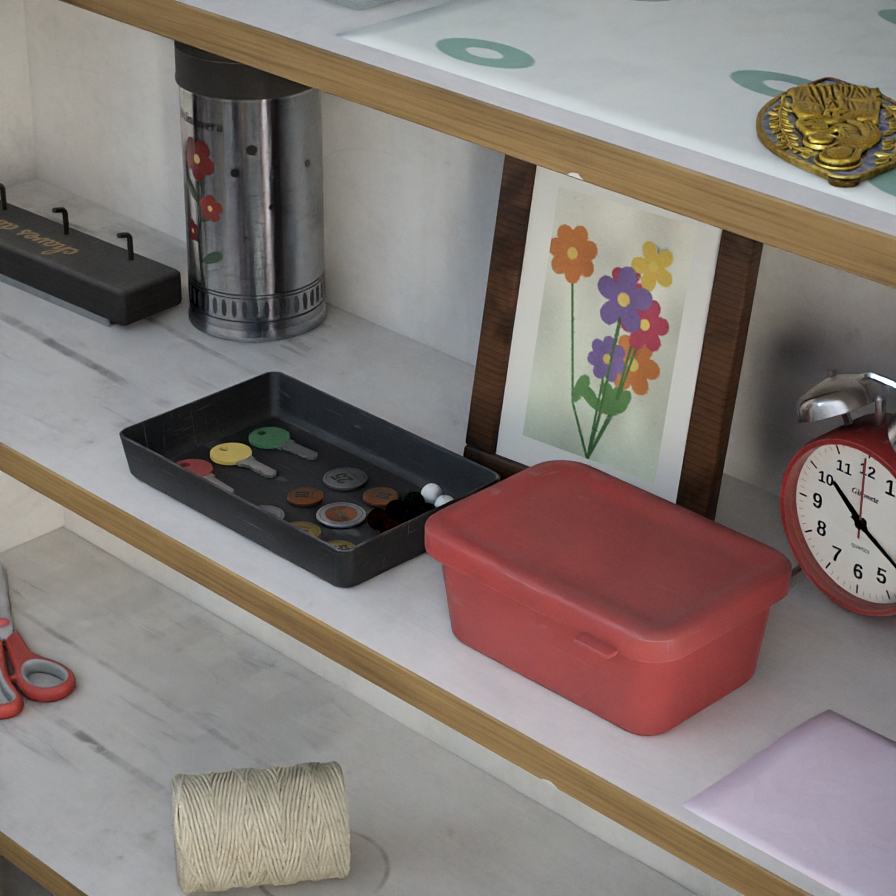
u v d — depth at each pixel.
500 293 1.261
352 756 1.582
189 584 1.759
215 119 1.402
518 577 1.083
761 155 0.906
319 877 1.435
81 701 1.639
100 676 1.668
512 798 1.540
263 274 1.446
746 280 1.164
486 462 1.288
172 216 1.620
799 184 0.879
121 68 1.606
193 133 1.418
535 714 1.095
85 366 1.434
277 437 1.336
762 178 0.884
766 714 1.097
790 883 0.983
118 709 1.630
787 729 1.085
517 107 0.956
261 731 1.607
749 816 1.024
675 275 1.193
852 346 1.219
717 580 1.084
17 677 1.647
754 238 0.879
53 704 1.635
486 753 1.561
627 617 1.050
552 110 0.953
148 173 1.623
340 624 1.166
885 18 1.068
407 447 1.298
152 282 1.476
